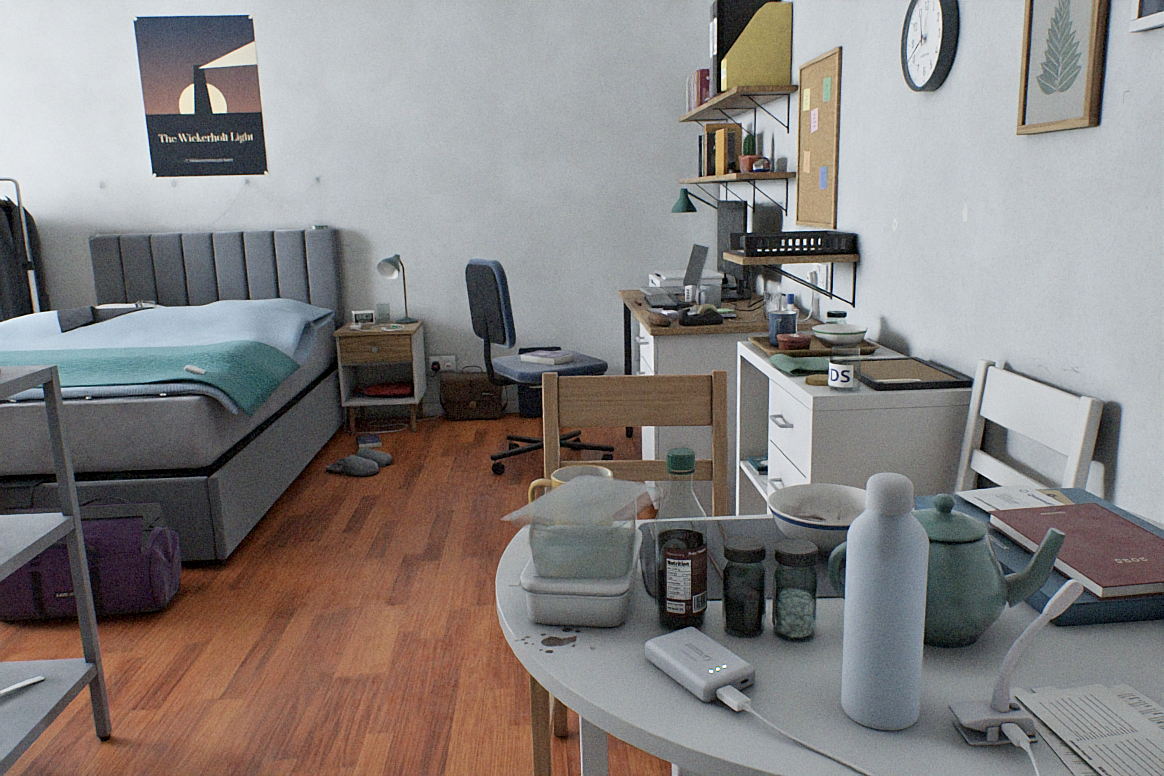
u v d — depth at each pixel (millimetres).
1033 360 1791
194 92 4586
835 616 956
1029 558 1028
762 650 890
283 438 3658
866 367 2183
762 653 884
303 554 3078
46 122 4577
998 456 1945
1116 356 1531
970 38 2002
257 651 2421
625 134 4751
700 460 1885
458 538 3186
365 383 4908
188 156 4649
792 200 3456
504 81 4661
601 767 1260
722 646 859
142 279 4678
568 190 4794
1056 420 1635
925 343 2296
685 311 3107
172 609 2685
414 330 4501
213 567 2988
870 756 720
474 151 4725
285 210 4733
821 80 3029
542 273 4878
